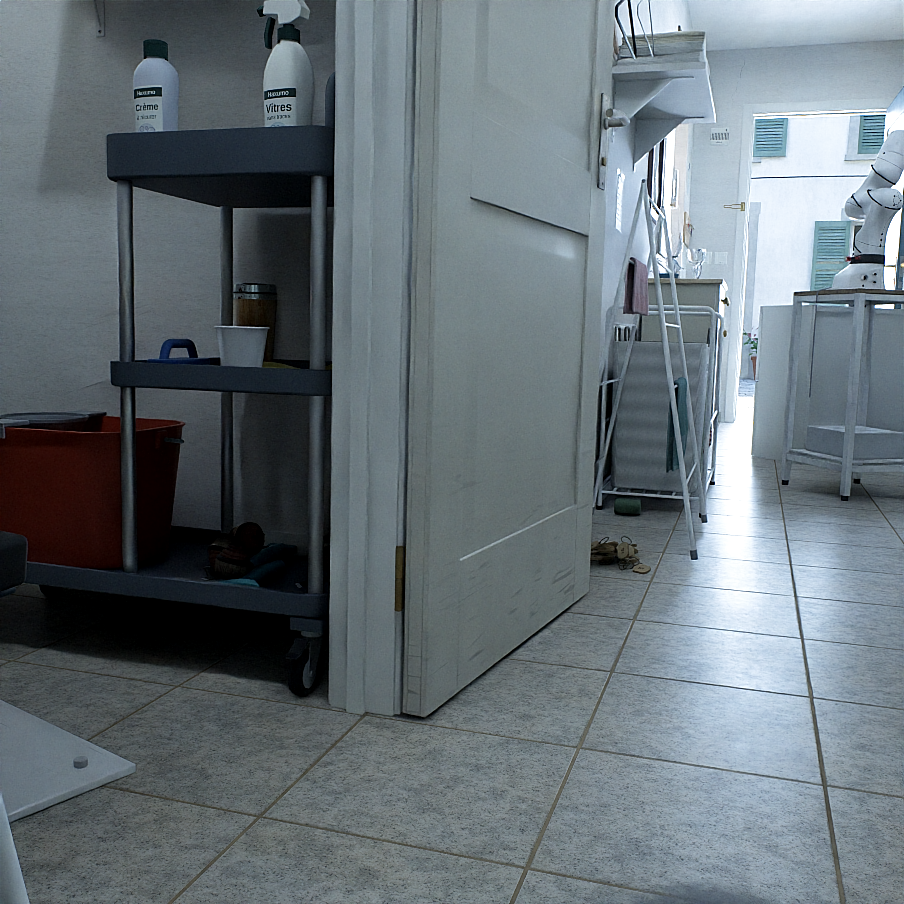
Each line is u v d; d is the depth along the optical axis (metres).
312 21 1.882
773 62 6.501
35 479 1.758
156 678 1.624
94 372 2.120
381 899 1.012
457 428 1.494
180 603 2.063
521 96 1.631
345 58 1.398
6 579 0.429
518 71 1.611
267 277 1.970
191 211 2.006
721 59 6.597
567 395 1.972
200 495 2.073
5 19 2.091
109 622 1.919
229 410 1.942
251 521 2.043
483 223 1.537
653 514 3.237
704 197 6.727
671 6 4.806
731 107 6.611
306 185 1.589
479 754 1.365
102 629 1.875
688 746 1.410
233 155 1.501
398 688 1.491
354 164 1.399
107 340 2.101
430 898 1.016
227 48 1.942
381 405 1.440
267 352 1.860
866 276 3.663
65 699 1.524
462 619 1.568
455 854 1.105
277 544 1.869
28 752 1.306
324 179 1.485
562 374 1.933
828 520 3.213
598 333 2.127
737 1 5.633
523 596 1.821
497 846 1.122
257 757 1.337
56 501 1.753
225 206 1.892
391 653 1.479
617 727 1.472
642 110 3.620
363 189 1.399
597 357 2.134
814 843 1.148
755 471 4.353
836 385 4.683
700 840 1.148
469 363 1.532
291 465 2.000
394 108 1.384
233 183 1.588
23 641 1.793
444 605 1.500
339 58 1.401
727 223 6.700
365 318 1.420
